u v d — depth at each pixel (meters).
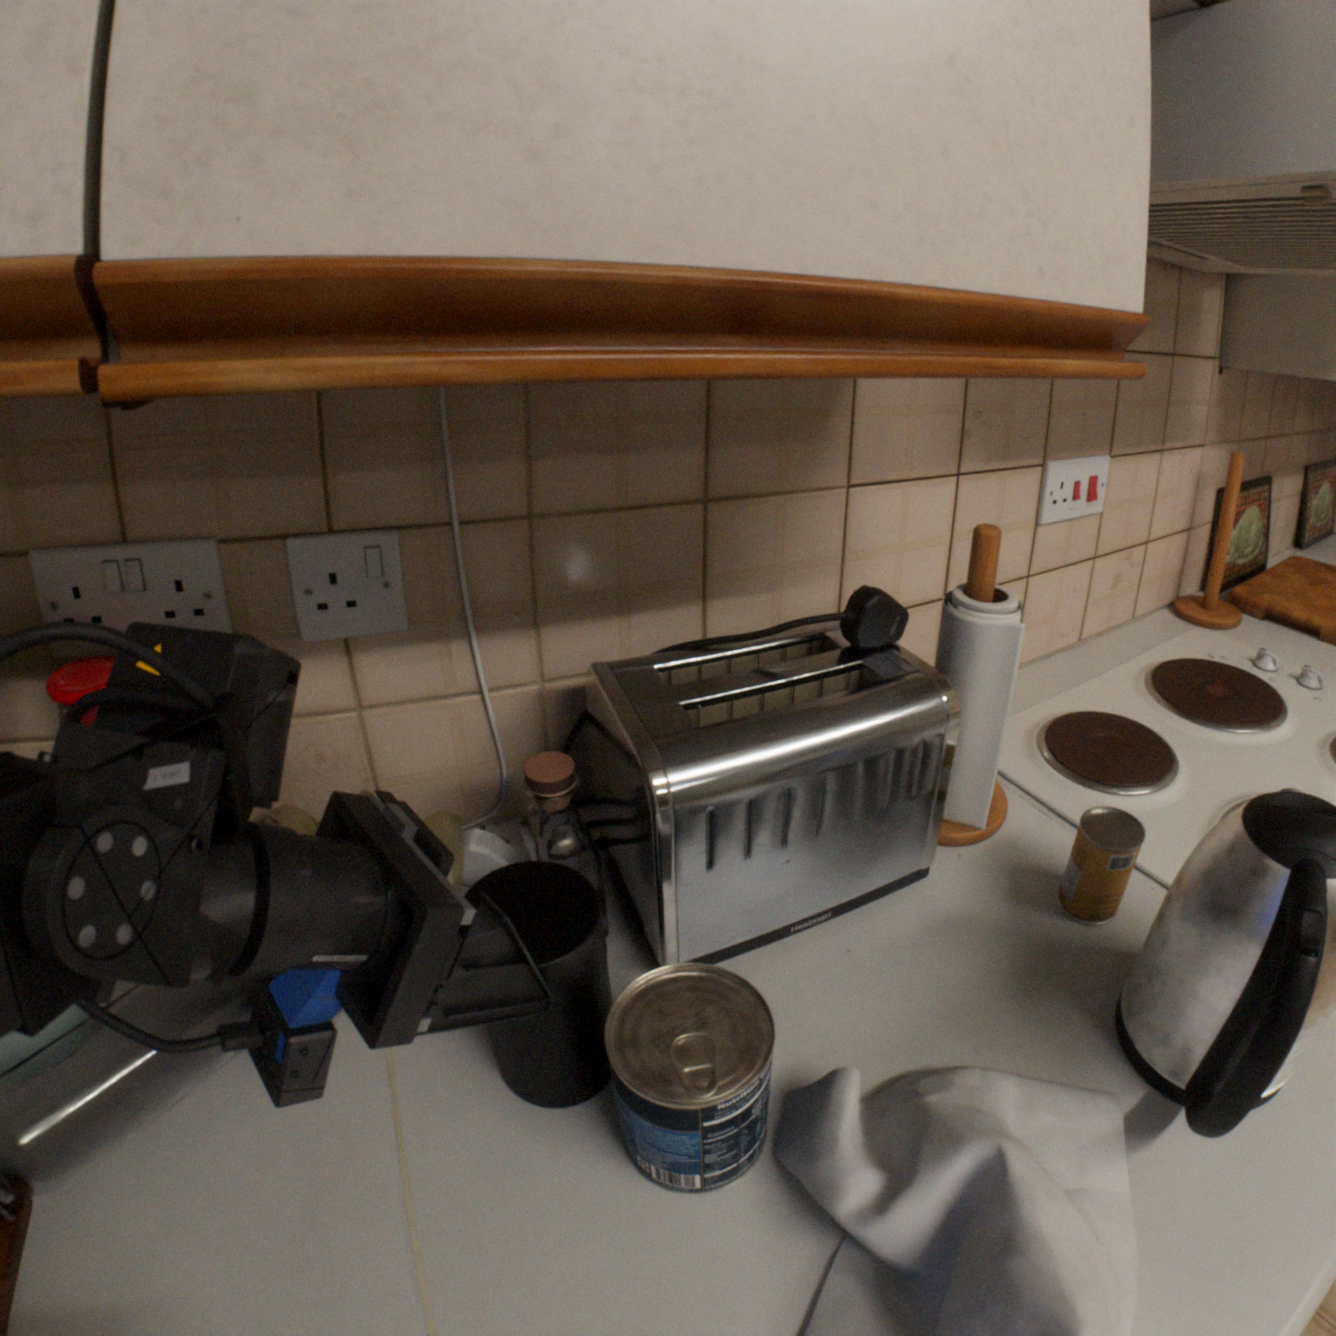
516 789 0.559
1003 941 0.442
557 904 0.315
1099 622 0.989
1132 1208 0.231
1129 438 0.934
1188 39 0.428
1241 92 0.400
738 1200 0.252
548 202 0.212
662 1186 0.256
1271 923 0.270
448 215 0.197
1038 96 0.314
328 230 0.179
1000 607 0.536
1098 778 0.612
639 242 0.230
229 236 0.164
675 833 0.376
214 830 0.173
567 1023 0.288
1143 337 0.912
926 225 0.291
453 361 0.201
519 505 0.522
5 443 0.319
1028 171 0.318
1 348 0.141
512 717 0.547
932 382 0.715
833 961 0.428
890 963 0.426
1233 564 1.176
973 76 0.290
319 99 0.169
